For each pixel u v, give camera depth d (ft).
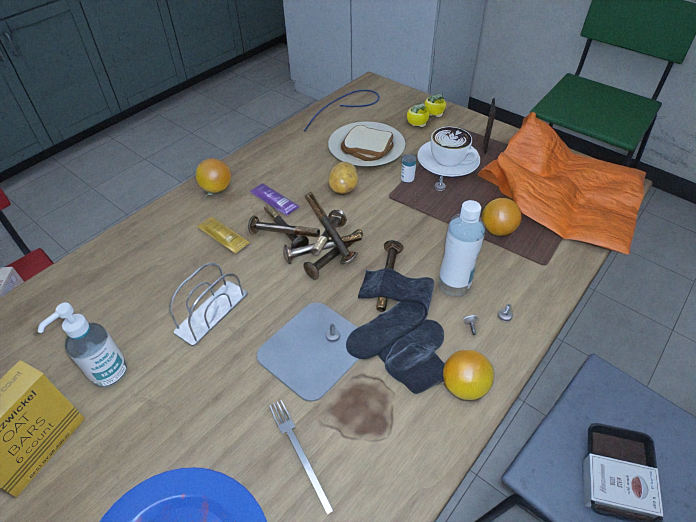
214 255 3.403
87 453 2.477
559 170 3.970
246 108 9.373
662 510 3.013
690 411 5.159
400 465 2.428
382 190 3.851
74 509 2.293
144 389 2.721
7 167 7.647
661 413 3.594
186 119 9.147
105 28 7.825
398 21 7.235
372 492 2.343
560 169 3.980
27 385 2.194
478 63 8.441
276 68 10.457
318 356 2.844
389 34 7.476
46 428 2.373
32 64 7.236
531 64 7.841
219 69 10.345
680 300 6.165
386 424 2.571
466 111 4.618
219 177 3.672
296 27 8.655
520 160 3.976
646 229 7.040
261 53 10.956
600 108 6.465
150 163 8.239
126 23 8.051
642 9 6.175
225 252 3.421
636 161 7.402
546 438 3.488
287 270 3.303
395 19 7.248
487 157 4.113
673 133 7.041
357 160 4.028
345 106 4.694
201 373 2.786
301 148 4.242
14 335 2.969
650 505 3.035
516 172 3.616
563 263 3.316
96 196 7.680
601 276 6.452
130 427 2.571
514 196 3.567
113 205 7.528
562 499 3.205
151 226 3.608
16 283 4.409
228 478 2.327
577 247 3.415
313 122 4.516
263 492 2.347
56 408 2.393
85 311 3.089
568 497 3.213
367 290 3.134
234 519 2.220
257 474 2.405
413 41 7.274
